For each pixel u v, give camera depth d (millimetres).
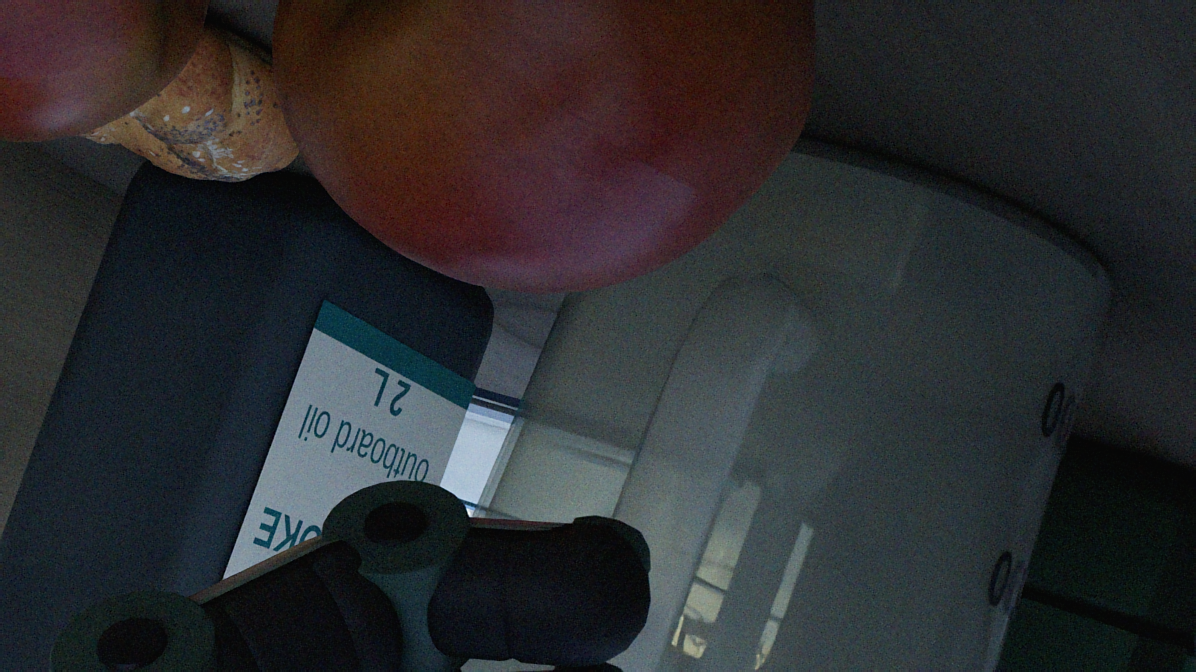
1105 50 294
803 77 247
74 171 782
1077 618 572
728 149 238
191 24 298
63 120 285
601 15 224
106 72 277
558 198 236
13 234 767
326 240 604
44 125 285
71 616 624
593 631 159
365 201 251
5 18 266
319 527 637
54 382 807
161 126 465
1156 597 567
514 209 239
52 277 789
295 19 255
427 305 649
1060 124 332
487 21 228
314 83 249
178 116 460
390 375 643
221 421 606
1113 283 413
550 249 244
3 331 777
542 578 159
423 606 163
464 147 235
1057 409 392
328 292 608
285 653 159
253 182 621
